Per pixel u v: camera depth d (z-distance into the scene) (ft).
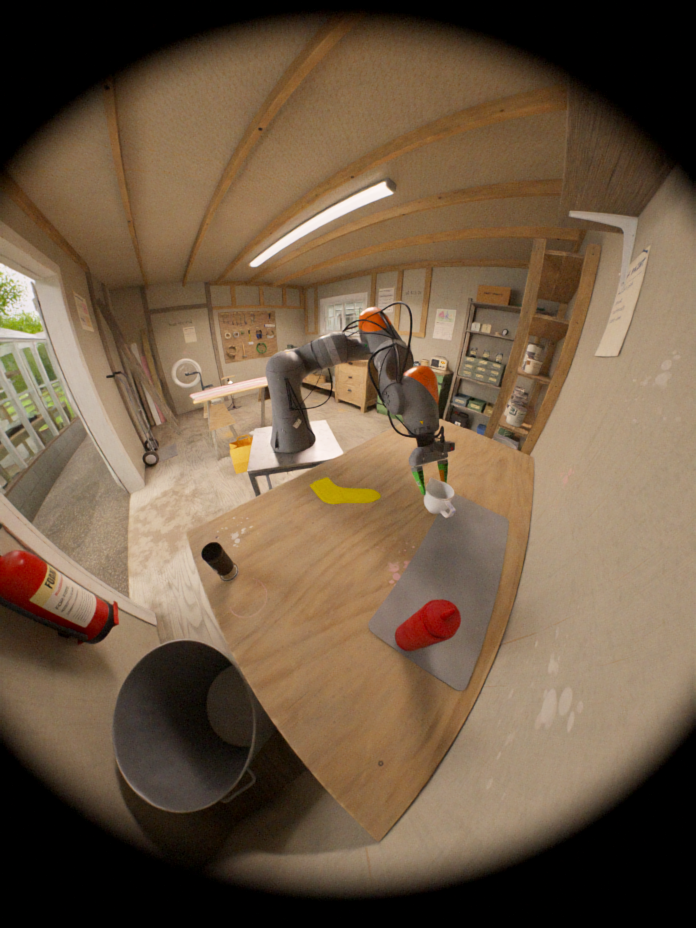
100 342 4.250
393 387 1.683
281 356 2.389
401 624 0.958
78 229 1.569
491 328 6.346
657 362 0.425
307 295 12.838
